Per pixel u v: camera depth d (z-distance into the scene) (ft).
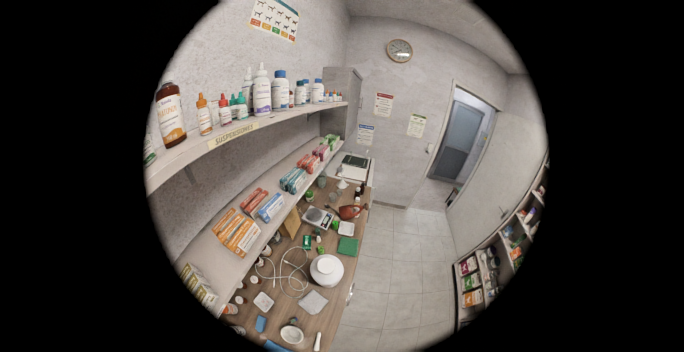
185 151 0.230
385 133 4.827
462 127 6.667
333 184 3.514
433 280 2.744
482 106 5.271
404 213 6.151
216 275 0.353
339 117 3.095
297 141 2.488
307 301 0.989
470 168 7.803
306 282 1.296
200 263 0.332
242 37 0.601
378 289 2.836
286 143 2.139
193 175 0.589
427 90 3.535
